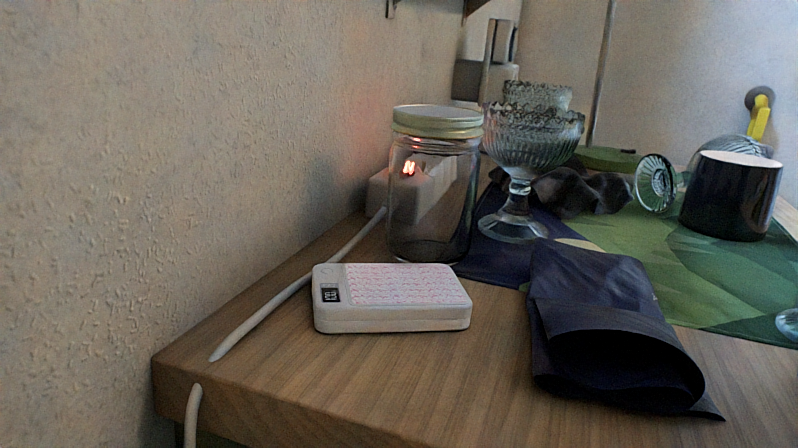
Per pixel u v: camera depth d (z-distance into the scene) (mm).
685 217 596
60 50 218
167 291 308
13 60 201
